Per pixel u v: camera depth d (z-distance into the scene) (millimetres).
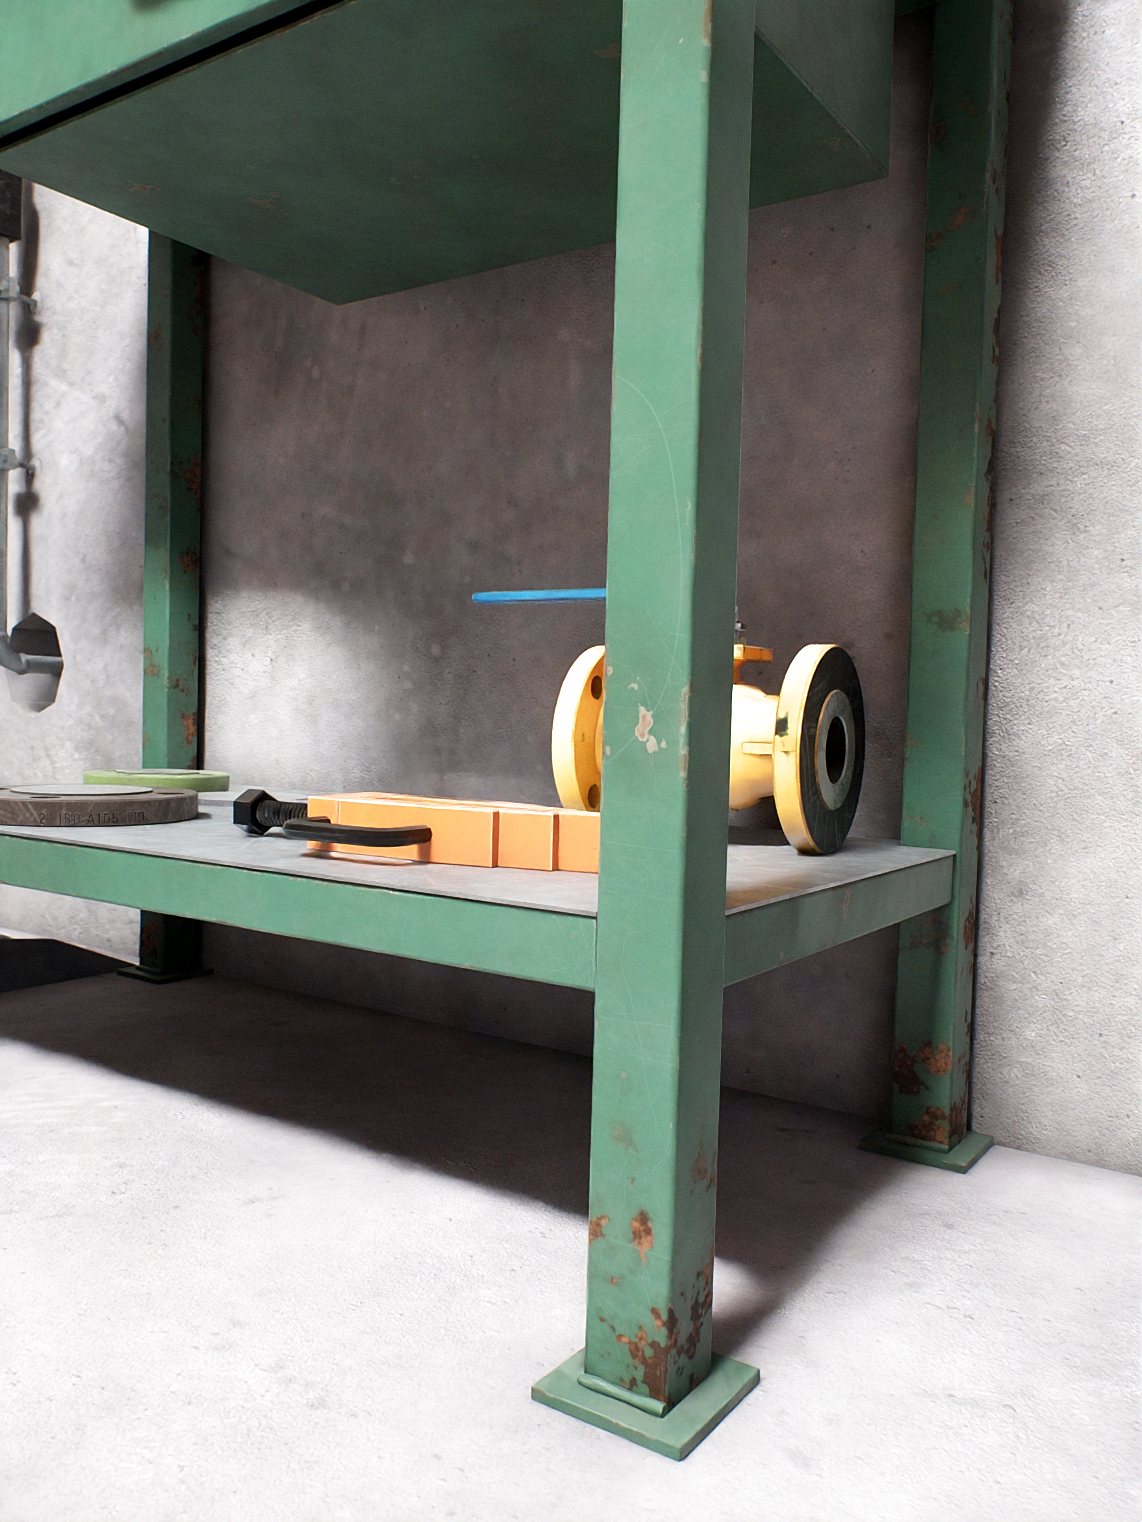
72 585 1382
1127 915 761
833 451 864
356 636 1132
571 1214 679
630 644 478
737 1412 490
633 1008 481
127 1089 876
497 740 1040
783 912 556
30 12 694
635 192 473
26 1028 1031
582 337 983
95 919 1370
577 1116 844
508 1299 579
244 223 838
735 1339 547
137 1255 614
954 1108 781
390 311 1100
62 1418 474
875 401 846
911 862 698
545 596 816
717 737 486
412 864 627
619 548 480
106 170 760
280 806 721
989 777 807
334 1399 492
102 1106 838
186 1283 586
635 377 474
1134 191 750
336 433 1141
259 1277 594
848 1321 567
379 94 656
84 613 1370
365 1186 711
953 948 771
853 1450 467
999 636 801
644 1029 478
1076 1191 732
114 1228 645
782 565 888
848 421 857
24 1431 465
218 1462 449
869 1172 754
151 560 1219
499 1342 539
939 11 764
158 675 1216
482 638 1047
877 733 850
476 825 622
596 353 975
